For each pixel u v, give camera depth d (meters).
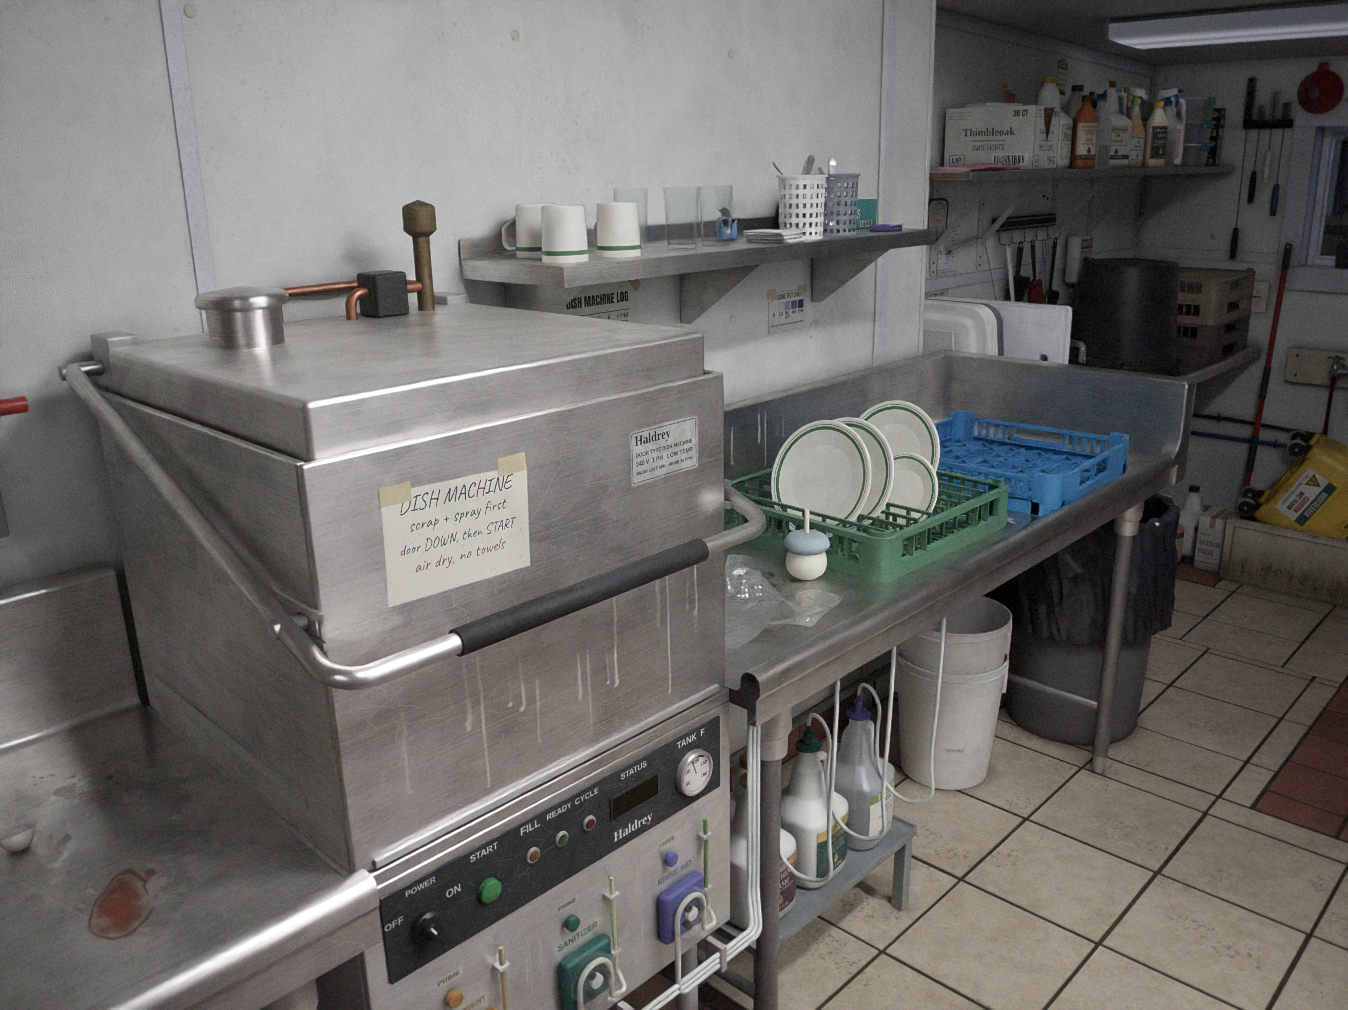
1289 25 3.164
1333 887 2.491
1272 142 4.407
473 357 1.329
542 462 1.314
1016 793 2.915
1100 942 2.347
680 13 2.264
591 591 1.307
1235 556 4.309
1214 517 4.399
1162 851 2.649
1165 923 2.395
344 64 1.753
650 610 1.509
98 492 1.603
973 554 2.106
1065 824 2.771
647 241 2.313
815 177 2.277
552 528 1.347
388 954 1.276
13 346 1.482
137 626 1.597
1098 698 3.086
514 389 1.283
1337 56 4.172
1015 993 2.205
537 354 1.340
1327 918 2.388
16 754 1.511
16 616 1.505
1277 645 3.753
